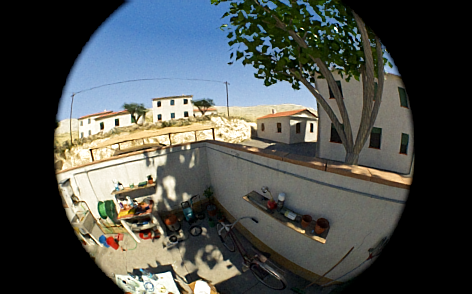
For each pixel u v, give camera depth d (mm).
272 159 969
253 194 1184
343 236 340
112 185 1100
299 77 1586
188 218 1974
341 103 1001
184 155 2133
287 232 870
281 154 939
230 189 1786
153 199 1731
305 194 711
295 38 989
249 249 1406
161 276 365
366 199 261
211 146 2129
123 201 1175
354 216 315
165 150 1866
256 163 1129
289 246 831
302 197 735
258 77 2123
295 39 1006
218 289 574
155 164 1754
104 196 909
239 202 1616
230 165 1634
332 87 1022
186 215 1961
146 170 1636
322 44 989
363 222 223
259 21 1151
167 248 1229
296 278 560
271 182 1017
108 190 1013
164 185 1895
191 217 2020
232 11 958
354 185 368
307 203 693
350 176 396
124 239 897
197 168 2356
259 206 967
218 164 2000
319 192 606
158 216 1675
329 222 496
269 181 1037
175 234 1657
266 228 1156
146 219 1455
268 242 1146
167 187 1940
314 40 1315
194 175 2325
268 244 1149
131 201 1313
